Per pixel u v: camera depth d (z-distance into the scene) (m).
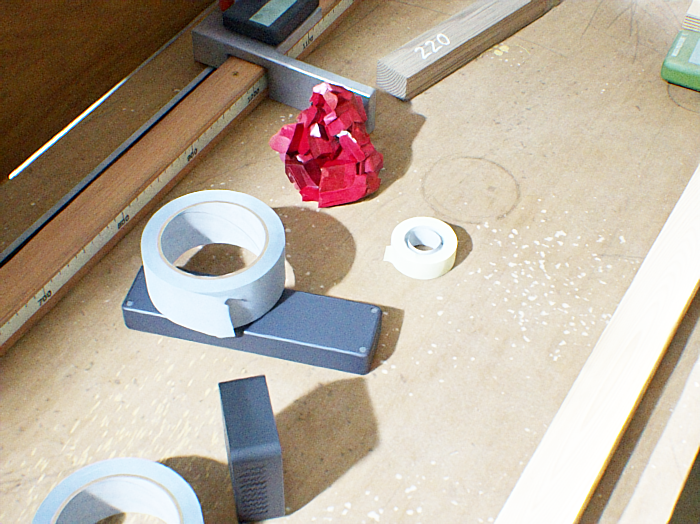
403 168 1.003
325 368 0.844
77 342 0.856
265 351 0.845
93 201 0.914
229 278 0.810
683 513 1.791
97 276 0.904
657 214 0.969
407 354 0.855
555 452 0.759
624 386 0.799
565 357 0.857
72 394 0.822
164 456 0.787
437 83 1.089
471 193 0.982
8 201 0.962
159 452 0.789
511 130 1.043
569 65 1.114
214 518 0.754
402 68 1.053
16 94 0.949
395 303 0.891
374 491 0.771
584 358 0.856
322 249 0.930
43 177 0.984
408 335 0.868
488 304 0.892
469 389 0.834
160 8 1.091
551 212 0.967
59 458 0.784
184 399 0.821
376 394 0.828
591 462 0.754
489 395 0.830
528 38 1.145
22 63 0.941
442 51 1.074
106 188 0.925
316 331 0.835
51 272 0.859
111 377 0.834
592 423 0.776
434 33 1.094
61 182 0.980
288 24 1.043
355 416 0.814
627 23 1.167
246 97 1.030
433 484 0.776
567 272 0.919
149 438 0.797
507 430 0.809
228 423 0.703
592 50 1.133
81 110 1.041
